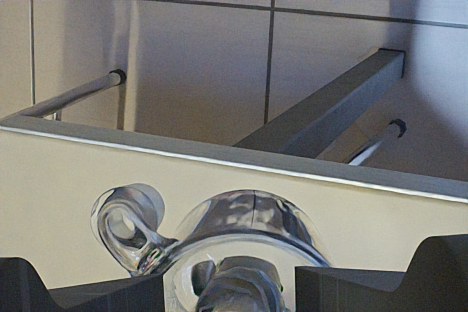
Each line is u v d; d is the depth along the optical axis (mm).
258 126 1139
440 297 67
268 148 544
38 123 380
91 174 360
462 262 63
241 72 1128
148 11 1156
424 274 71
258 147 546
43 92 1260
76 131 369
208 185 340
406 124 1060
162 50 1164
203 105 1163
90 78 1221
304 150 606
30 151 369
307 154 616
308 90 1098
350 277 104
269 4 1087
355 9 1045
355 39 1056
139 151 349
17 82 1273
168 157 344
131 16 1168
